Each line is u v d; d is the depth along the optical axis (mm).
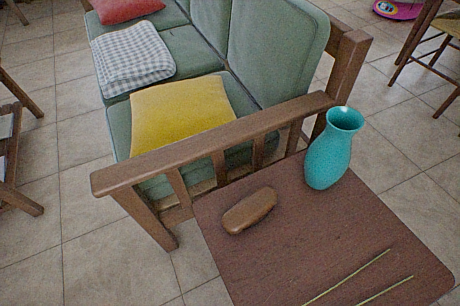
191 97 905
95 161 1440
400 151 1393
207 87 957
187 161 671
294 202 629
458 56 1900
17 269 1097
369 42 643
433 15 1340
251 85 986
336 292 506
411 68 1836
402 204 1202
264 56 852
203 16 1268
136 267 1080
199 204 637
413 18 2278
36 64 2082
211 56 1286
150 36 1307
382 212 604
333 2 2543
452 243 1085
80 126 1617
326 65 1903
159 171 653
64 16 2613
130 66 1105
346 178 664
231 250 565
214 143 689
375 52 1979
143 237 1159
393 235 570
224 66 1263
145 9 1487
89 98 1785
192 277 1047
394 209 1189
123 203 698
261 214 583
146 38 1306
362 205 617
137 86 1118
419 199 1214
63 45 2252
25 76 1984
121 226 1196
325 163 542
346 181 659
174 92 925
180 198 850
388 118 1545
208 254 1101
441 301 959
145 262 1091
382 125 1513
